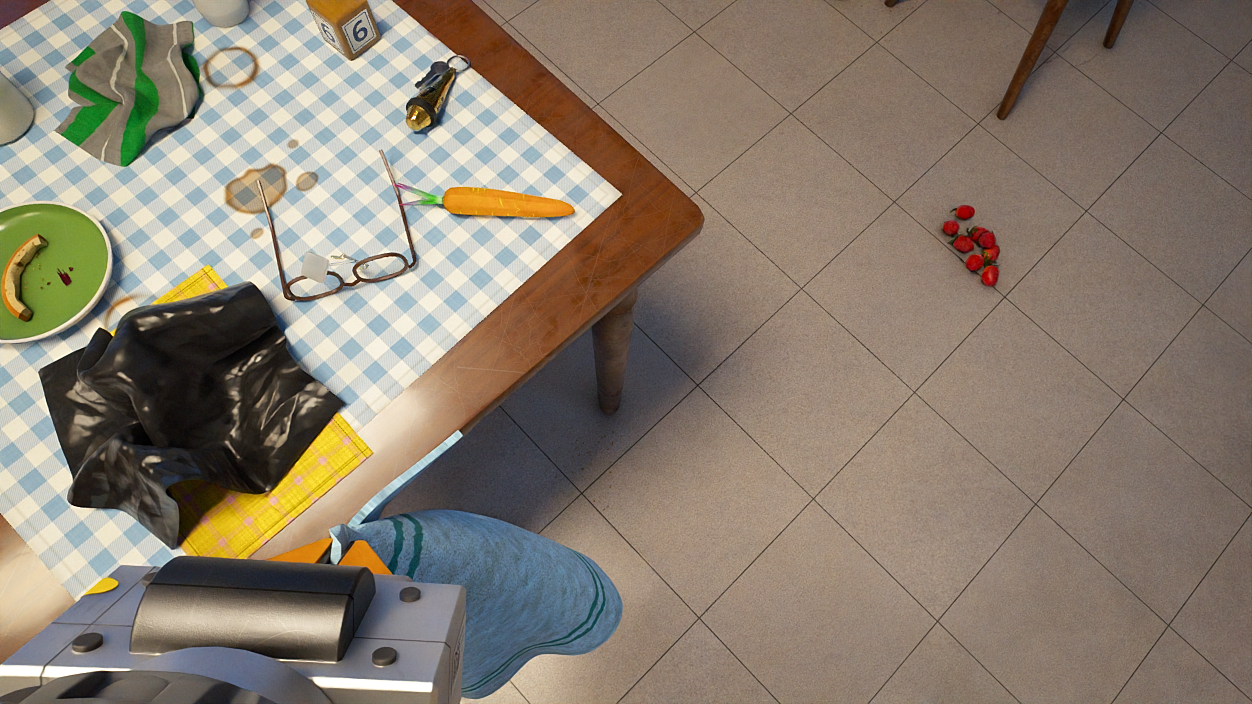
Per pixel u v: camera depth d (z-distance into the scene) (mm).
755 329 1618
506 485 1485
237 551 700
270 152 839
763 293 1647
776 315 1631
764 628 1424
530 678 1376
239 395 742
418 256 807
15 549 694
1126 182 1791
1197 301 1697
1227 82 1903
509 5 1862
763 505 1499
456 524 396
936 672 1415
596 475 1501
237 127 847
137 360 670
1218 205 1783
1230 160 1826
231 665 170
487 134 861
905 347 1623
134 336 678
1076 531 1515
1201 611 1477
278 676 174
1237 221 1771
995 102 1846
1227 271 1727
